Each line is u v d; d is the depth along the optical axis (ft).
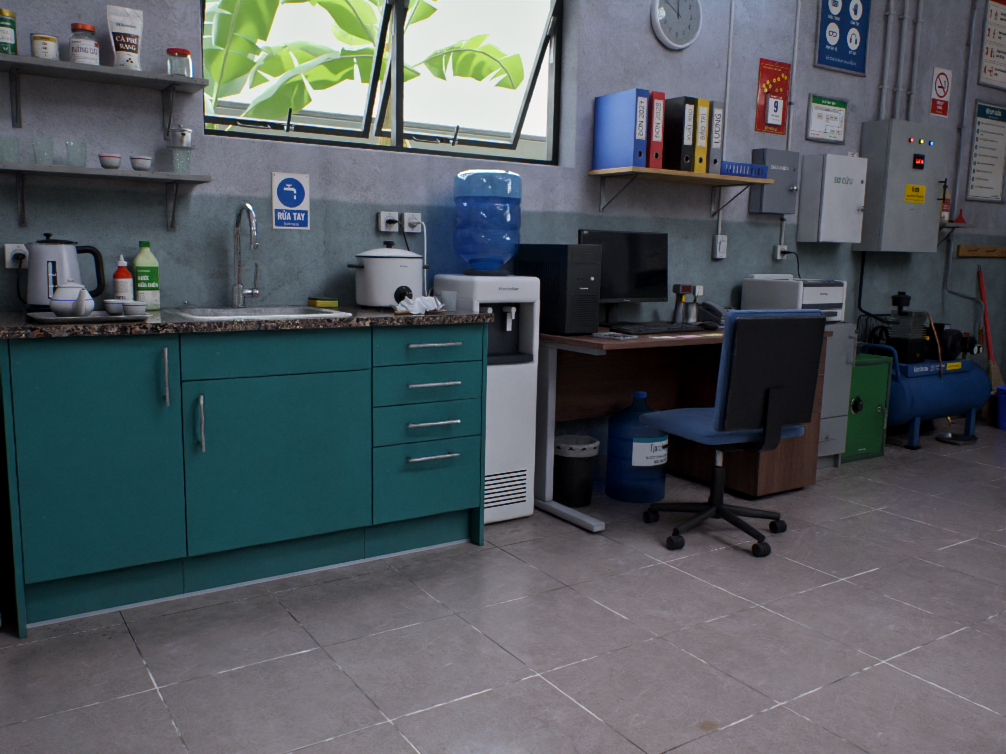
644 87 12.863
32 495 7.515
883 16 15.727
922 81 16.659
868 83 15.759
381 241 10.860
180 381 8.125
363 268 9.954
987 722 6.598
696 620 8.316
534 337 10.955
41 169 8.153
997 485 13.540
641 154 11.892
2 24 7.959
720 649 7.717
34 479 7.506
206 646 7.559
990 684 7.190
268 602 8.517
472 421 9.949
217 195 9.677
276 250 10.136
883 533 11.064
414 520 9.953
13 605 8.170
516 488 11.112
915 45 16.224
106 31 8.840
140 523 8.054
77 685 6.850
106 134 8.973
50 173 8.385
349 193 10.536
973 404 16.865
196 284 9.687
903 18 15.914
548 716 6.547
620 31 12.470
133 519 8.014
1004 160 18.646
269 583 8.996
